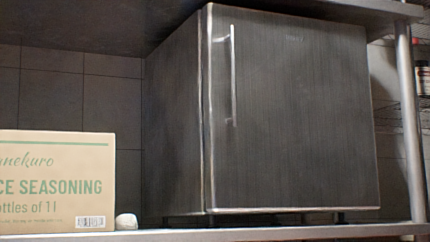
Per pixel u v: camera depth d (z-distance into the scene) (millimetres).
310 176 1357
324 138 1397
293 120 1368
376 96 2311
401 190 2272
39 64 1748
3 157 1150
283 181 1322
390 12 1518
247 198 1273
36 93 1727
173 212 1467
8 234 1125
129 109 1845
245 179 1280
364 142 1449
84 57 1815
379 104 2310
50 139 1191
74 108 1768
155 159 1634
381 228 1394
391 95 2348
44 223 1153
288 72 1389
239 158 1284
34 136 1181
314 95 1409
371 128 1468
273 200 1301
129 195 1790
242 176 1279
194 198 1337
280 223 1813
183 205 1403
